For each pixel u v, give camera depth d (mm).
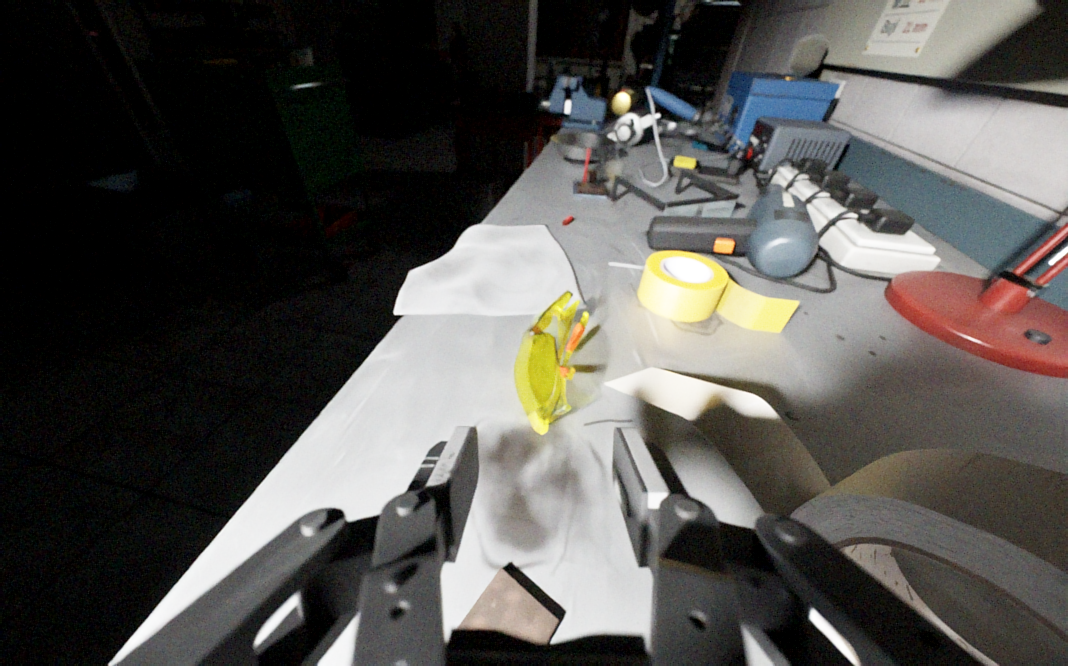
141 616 855
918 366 329
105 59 4602
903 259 449
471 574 188
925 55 632
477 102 2327
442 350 318
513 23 2662
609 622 175
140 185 2388
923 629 55
